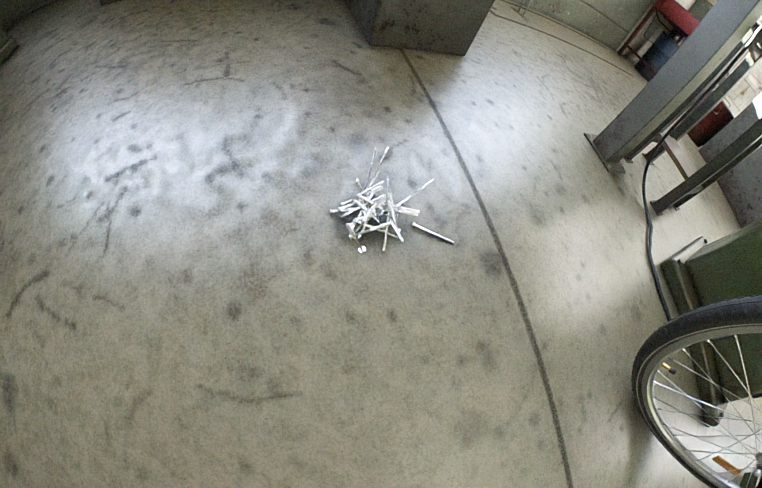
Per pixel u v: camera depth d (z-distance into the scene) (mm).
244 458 304
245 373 362
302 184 525
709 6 1316
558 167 744
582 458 380
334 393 377
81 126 468
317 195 521
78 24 664
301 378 377
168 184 463
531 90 940
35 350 261
